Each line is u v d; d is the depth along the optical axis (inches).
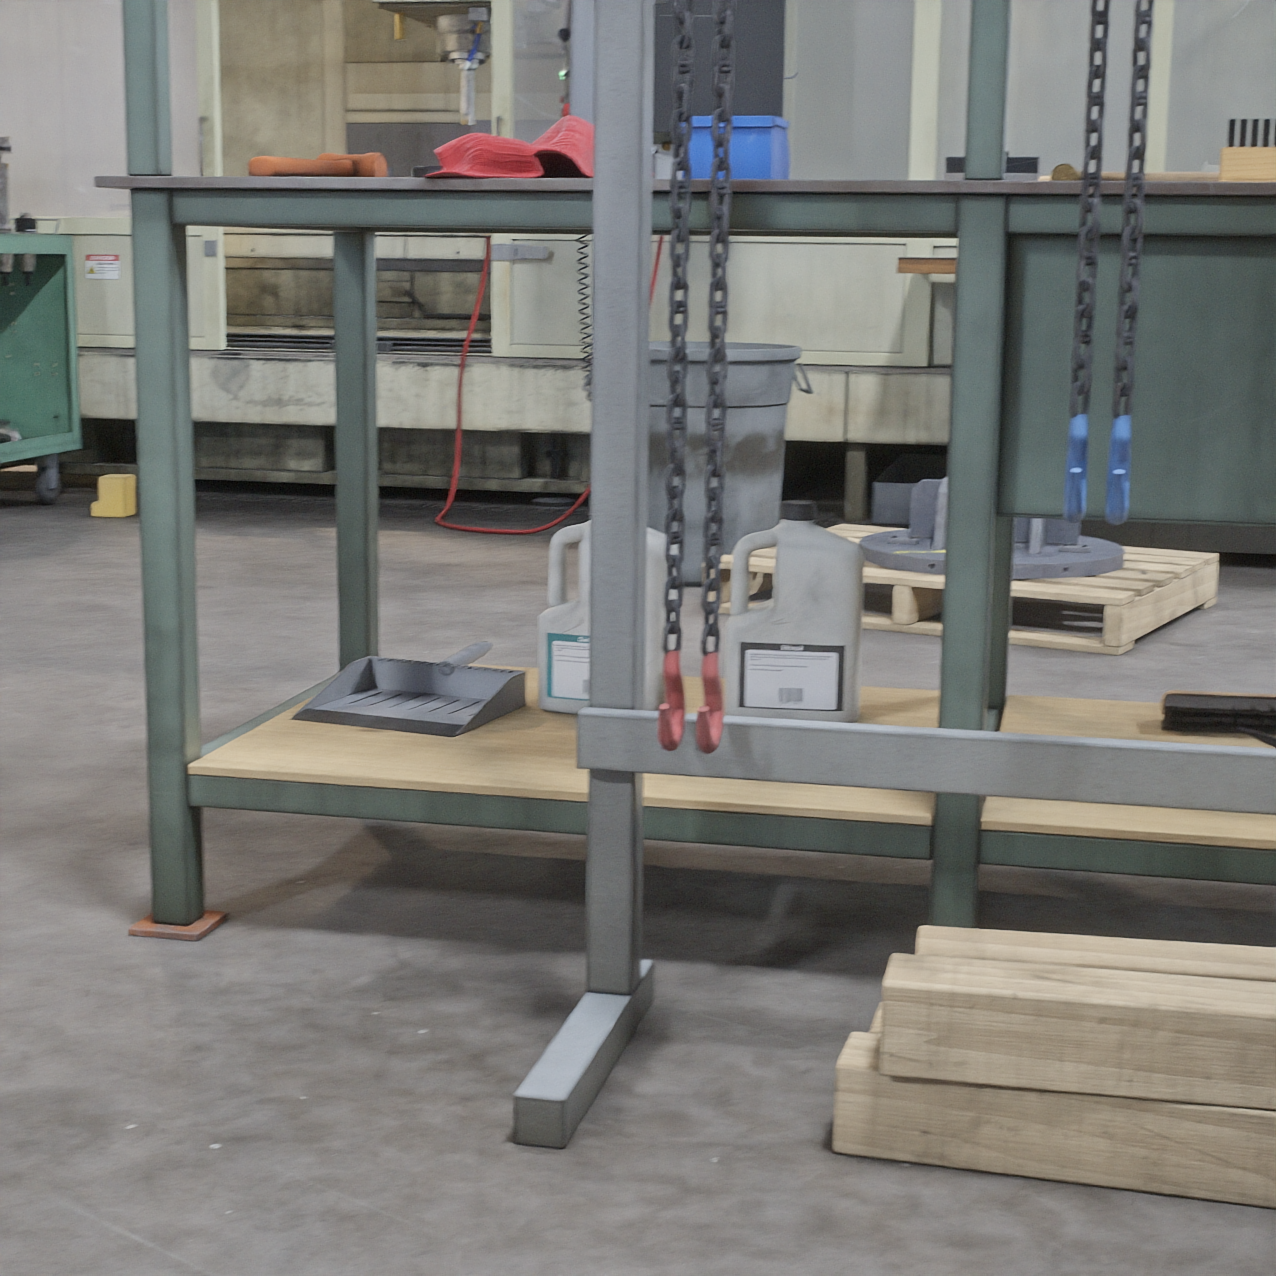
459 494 281.91
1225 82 306.81
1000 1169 74.23
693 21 214.75
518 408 260.01
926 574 183.38
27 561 216.62
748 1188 72.99
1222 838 87.97
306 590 200.44
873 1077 74.91
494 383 260.11
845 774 81.29
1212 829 88.96
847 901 105.71
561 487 267.22
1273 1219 71.15
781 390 205.18
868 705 112.75
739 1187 73.06
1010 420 88.36
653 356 200.28
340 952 97.01
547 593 200.54
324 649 170.84
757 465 204.93
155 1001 90.38
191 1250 67.93
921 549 189.12
